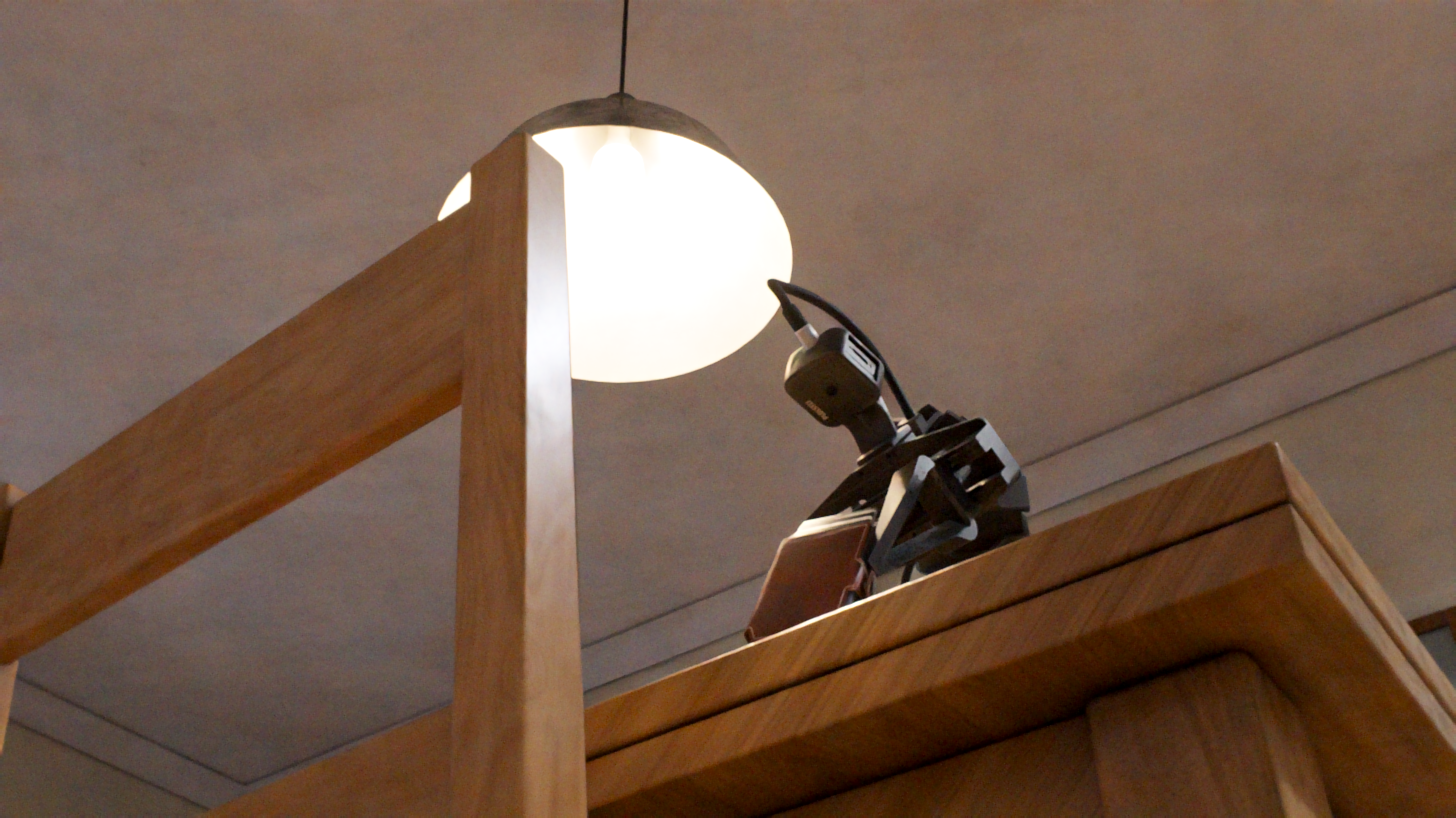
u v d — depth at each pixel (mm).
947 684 562
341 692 4146
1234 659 537
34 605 719
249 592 3768
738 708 617
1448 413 2919
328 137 2670
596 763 649
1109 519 553
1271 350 3113
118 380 3158
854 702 583
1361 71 2573
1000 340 3085
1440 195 2790
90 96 2594
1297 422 3114
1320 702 576
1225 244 2884
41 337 3056
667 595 3787
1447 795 639
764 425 3285
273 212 2804
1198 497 535
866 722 583
